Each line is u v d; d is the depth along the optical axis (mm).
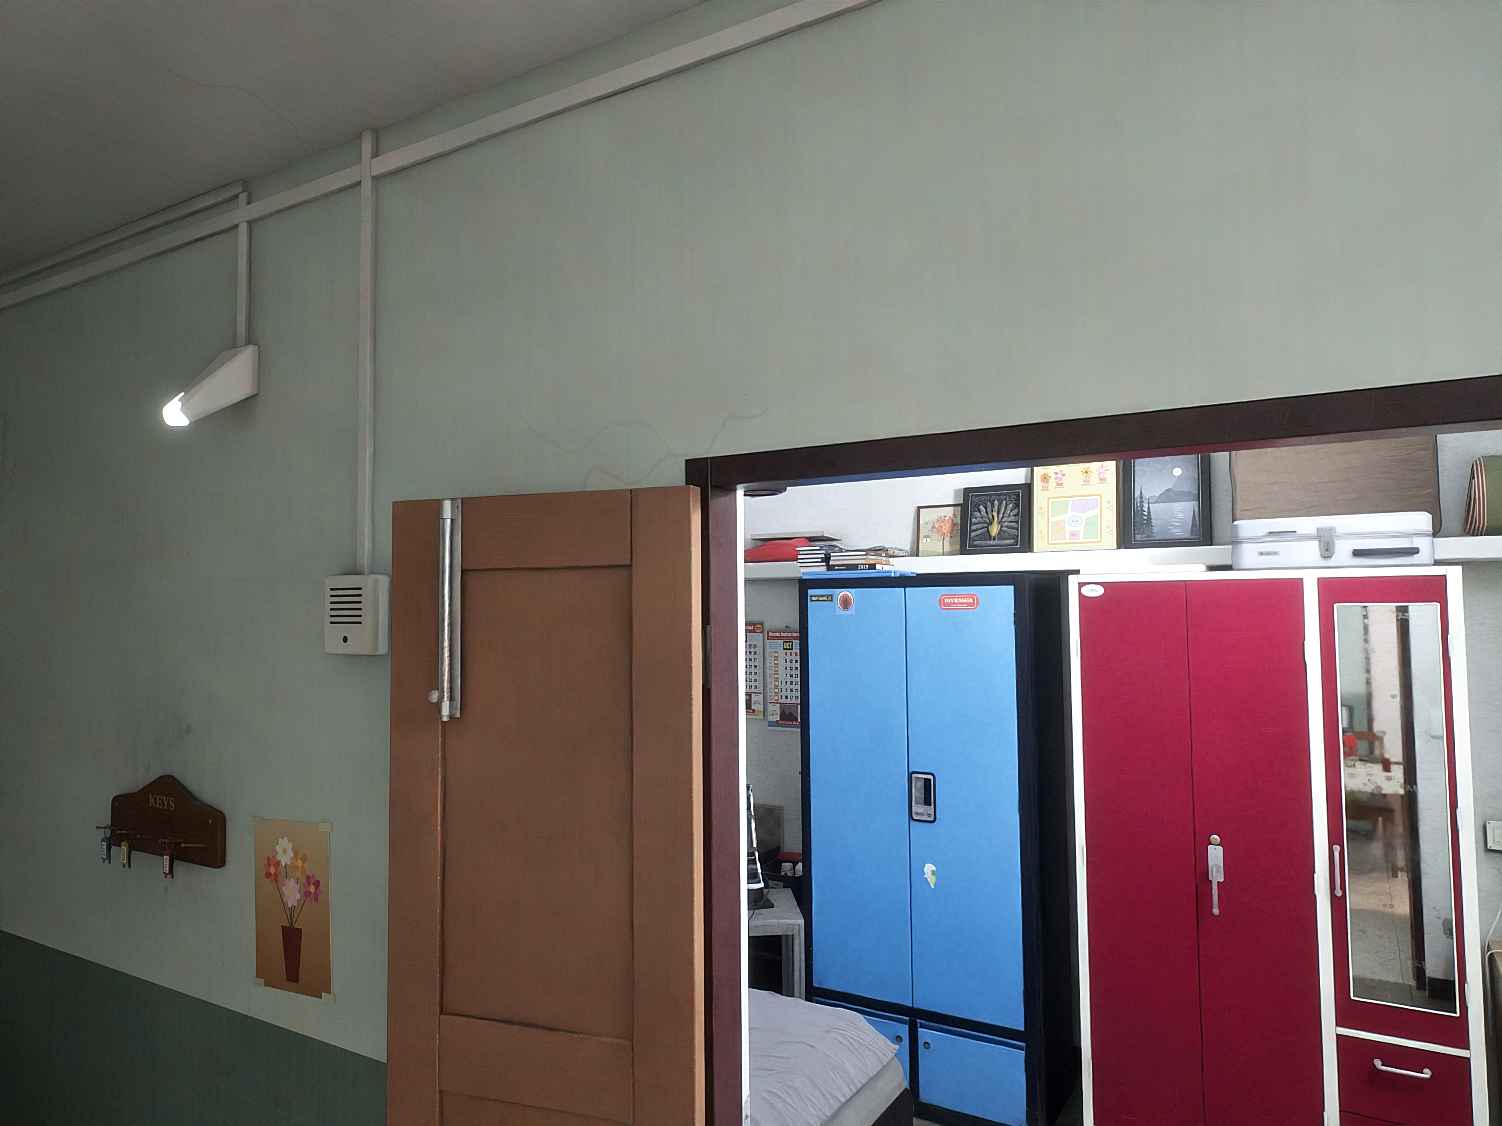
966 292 1131
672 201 1355
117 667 2050
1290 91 968
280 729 1757
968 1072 3512
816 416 1225
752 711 4792
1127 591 3305
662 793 1239
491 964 1317
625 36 1411
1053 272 1081
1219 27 1004
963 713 3577
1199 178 1008
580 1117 1264
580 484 1419
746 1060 1402
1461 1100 2785
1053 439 1074
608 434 1396
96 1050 2029
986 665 3541
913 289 1165
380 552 1638
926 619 3665
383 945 1593
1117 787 3295
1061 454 1069
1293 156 964
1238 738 3115
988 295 1117
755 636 4806
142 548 2019
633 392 1376
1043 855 3563
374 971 1602
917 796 3653
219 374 1783
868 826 3750
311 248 1769
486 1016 1316
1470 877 2793
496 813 1326
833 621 3863
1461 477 3390
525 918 1304
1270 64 978
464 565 1353
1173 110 1023
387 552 1629
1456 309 891
